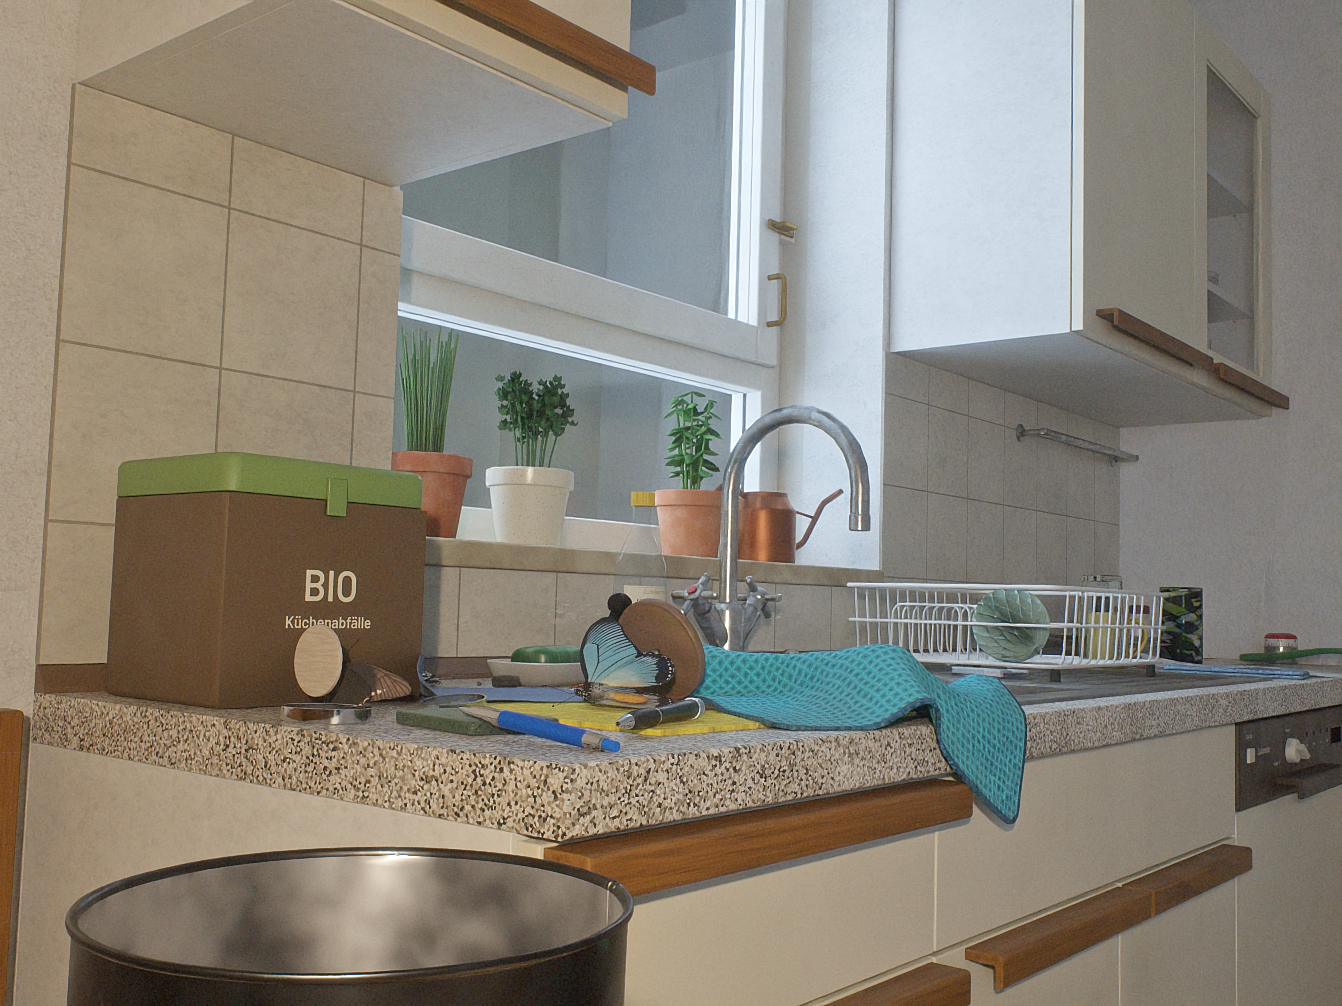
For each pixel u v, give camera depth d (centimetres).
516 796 71.2
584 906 27.3
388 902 29.3
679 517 184.0
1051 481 265.3
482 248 170.8
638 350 198.0
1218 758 160.8
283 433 125.2
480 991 20.5
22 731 101.9
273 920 28.4
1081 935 118.0
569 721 91.0
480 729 82.5
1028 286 201.7
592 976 22.3
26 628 106.6
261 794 86.0
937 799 97.6
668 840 73.6
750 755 81.8
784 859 82.0
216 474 97.6
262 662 98.4
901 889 99.9
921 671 102.4
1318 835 197.4
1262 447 276.2
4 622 105.3
